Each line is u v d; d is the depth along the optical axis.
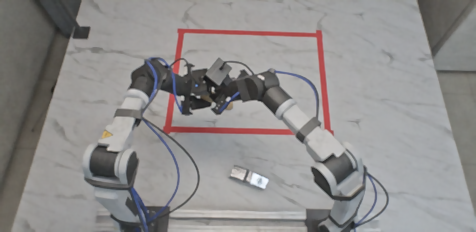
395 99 1.302
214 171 1.171
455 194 1.144
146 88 0.835
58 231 1.080
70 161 1.182
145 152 1.199
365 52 1.398
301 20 1.469
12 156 1.965
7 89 1.911
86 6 1.493
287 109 0.789
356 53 1.395
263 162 1.187
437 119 1.267
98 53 1.383
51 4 2.026
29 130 2.038
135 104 0.806
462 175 1.173
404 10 1.500
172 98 1.295
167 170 1.171
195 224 1.094
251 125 1.249
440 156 1.203
